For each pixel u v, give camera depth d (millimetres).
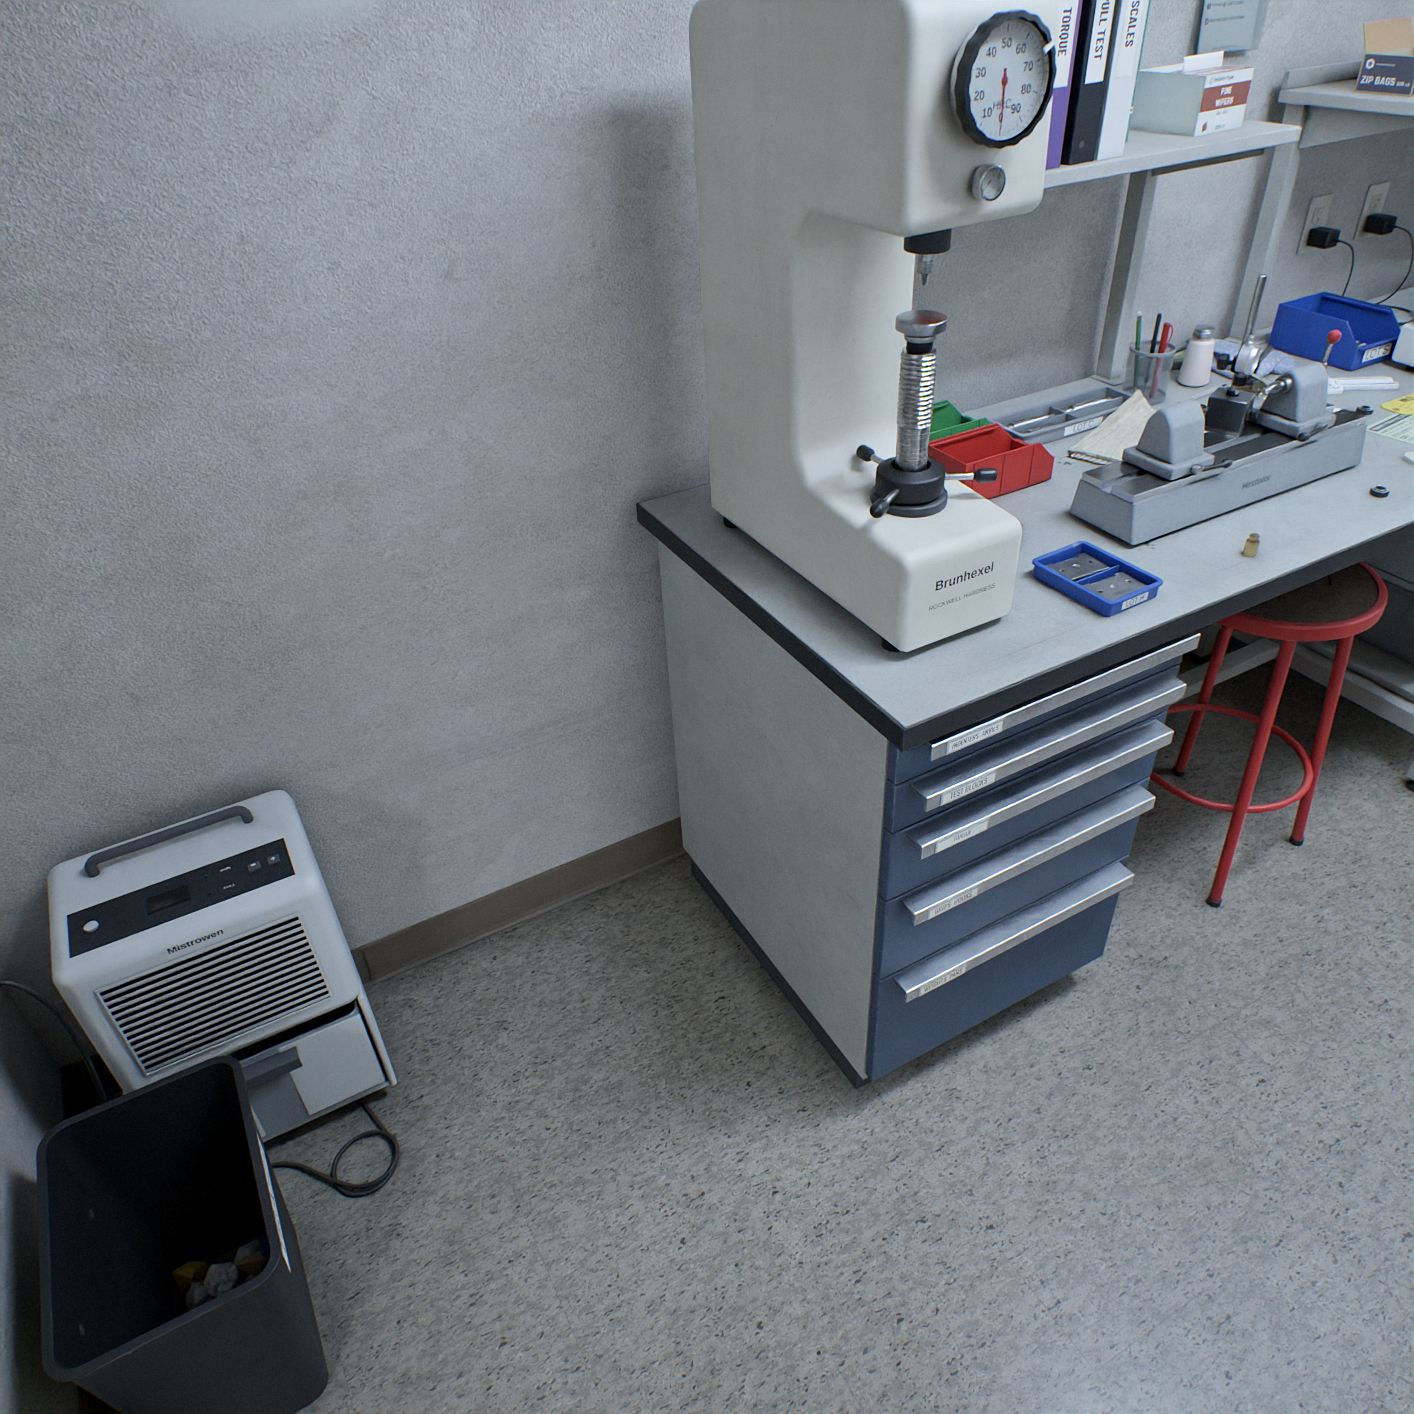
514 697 1880
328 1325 1550
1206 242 2142
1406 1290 1518
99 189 1225
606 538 1805
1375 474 1714
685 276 1632
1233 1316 1502
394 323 1459
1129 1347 1476
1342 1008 1906
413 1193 1707
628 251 1568
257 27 1220
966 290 1909
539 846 2095
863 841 1467
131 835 1657
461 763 1898
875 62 1027
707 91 1305
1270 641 2544
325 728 1727
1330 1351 1460
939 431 1751
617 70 1433
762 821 1773
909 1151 1725
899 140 1032
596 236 1533
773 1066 1865
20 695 1468
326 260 1378
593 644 1906
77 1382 1184
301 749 1726
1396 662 2420
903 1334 1503
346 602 1633
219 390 1394
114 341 1309
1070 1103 1780
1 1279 1297
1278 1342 1472
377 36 1281
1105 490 1559
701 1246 1617
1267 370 2075
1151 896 2141
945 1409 1425
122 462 1382
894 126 1032
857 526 1328
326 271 1384
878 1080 1832
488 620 1774
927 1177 1688
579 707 1964
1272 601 1831
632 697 2015
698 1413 1435
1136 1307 1517
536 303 1541
